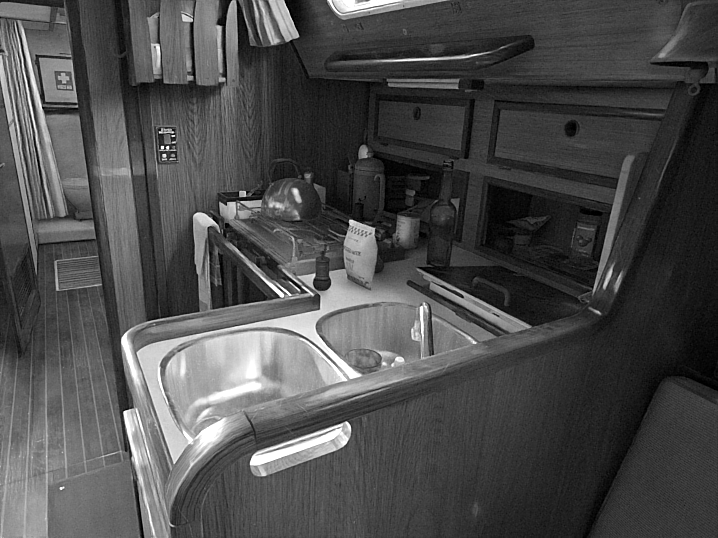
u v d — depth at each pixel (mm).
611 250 849
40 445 1953
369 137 2037
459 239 1635
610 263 845
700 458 925
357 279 1270
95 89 1515
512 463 843
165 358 902
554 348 778
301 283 1174
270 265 1416
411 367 658
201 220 1658
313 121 1924
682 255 927
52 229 4303
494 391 751
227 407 1019
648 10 751
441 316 1136
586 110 1177
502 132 1415
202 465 507
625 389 977
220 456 514
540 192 1329
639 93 1087
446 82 1251
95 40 1477
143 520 917
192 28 1485
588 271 1348
